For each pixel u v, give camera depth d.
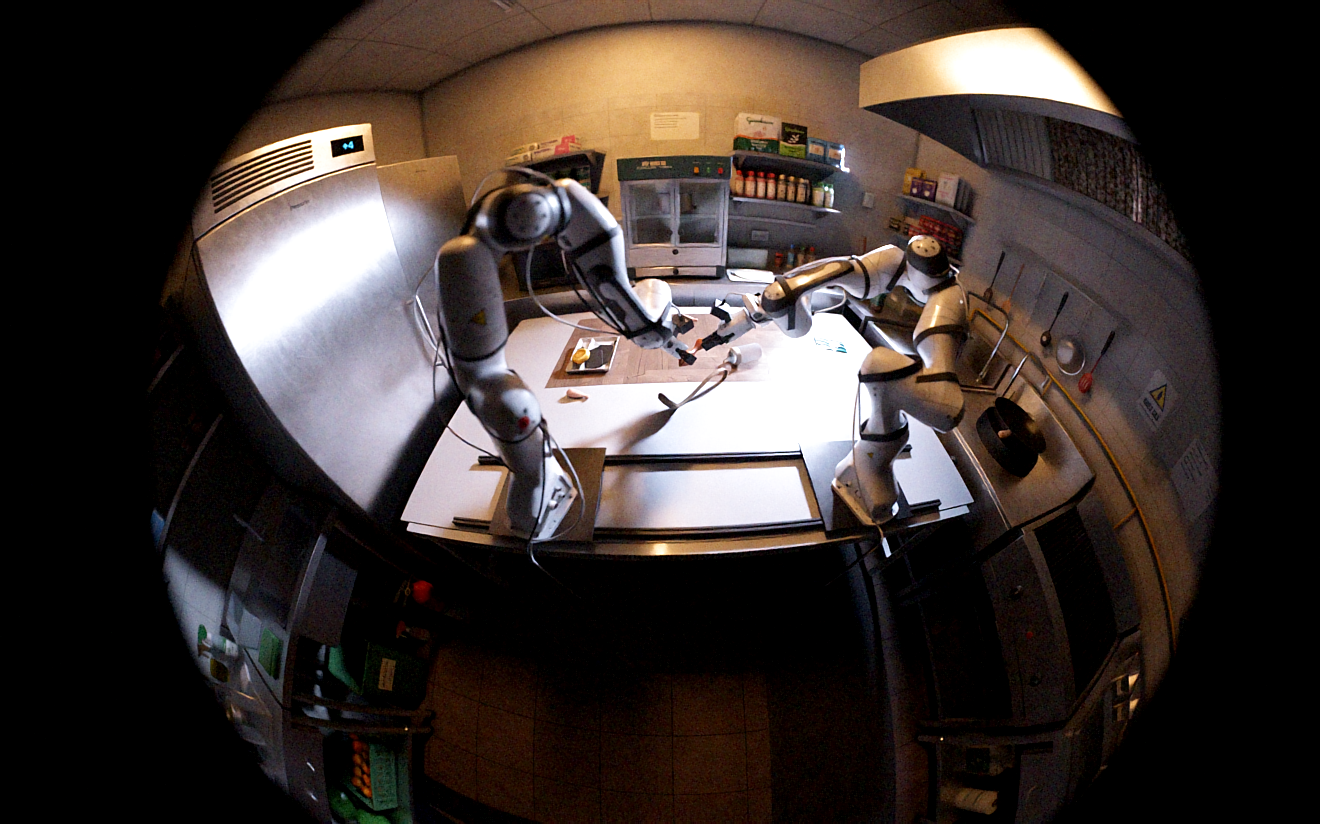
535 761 0.674
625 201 1.274
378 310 0.637
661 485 0.807
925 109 0.546
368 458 0.645
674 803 0.592
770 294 0.672
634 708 0.915
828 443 0.869
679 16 0.585
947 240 1.109
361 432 0.617
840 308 1.646
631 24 0.637
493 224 0.295
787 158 1.227
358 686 0.454
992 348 1.050
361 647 0.650
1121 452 0.315
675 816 0.541
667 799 0.607
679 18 0.607
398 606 0.977
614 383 1.110
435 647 0.959
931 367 0.486
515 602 1.209
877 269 0.586
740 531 0.692
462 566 1.091
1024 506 0.628
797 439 0.917
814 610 1.196
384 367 0.708
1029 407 0.838
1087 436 0.511
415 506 0.719
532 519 0.636
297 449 0.369
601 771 0.689
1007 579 0.541
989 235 0.885
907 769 0.528
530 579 1.302
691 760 0.748
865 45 0.540
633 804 0.580
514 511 0.637
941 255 0.440
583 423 0.968
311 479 0.482
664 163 1.122
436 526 0.683
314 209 0.240
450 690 0.823
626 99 1.089
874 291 0.626
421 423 0.921
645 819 0.524
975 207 0.899
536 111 1.057
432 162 0.706
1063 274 0.500
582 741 0.784
